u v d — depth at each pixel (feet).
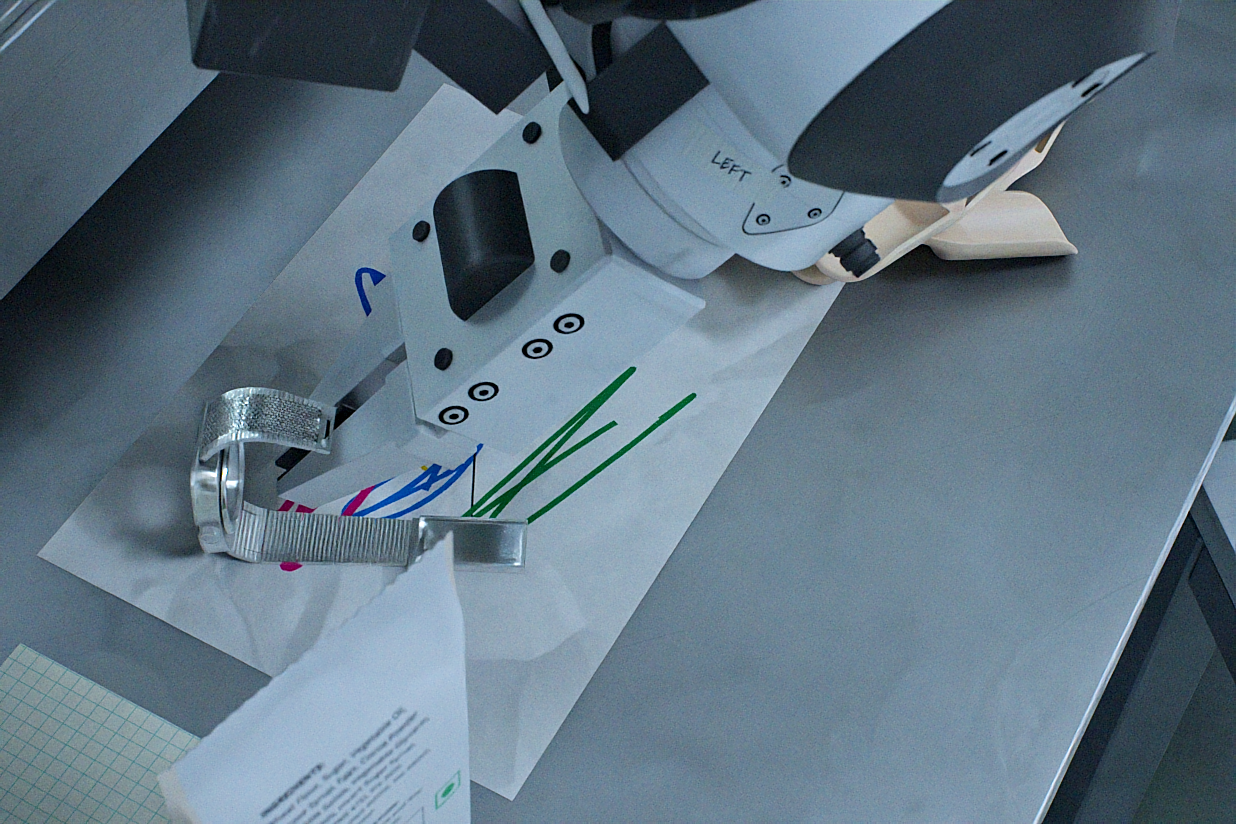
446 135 2.522
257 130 2.520
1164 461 2.265
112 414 2.264
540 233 1.836
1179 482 2.249
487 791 2.011
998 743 2.056
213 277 2.382
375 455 1.981
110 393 2.280
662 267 1.798
